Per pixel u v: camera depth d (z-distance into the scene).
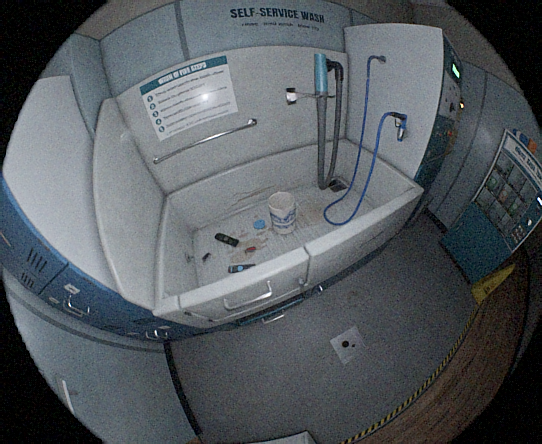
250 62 0.531
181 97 0.534
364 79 0.635
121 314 0.370
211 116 0.679
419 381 0.468
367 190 1.069
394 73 0.438
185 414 0.455
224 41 0.410
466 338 0.474
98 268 0.263
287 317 1.102
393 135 0.700
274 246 0.936
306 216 1.056
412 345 0.721
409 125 0.563
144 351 0.630
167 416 0.319
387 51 0.363
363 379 0.669
